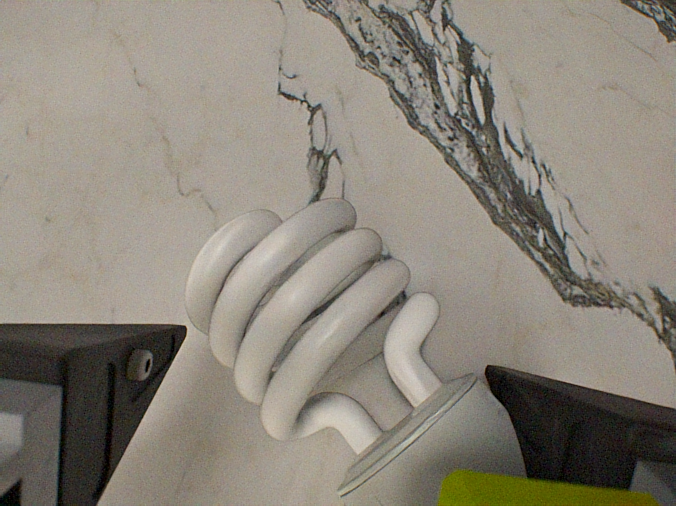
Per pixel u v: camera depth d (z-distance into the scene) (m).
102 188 0.180
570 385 0.103
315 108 0.190
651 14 0.202
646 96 0.186
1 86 0.201
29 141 0.190
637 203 0.169
